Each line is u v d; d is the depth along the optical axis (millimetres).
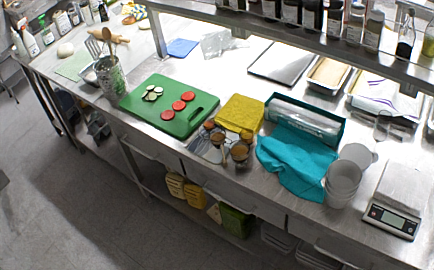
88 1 2070
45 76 1836
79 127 2448
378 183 1041
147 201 2199
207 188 1394
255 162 1221
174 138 1350
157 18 1608
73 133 2410
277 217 1188
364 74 1460
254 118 1357
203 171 1309
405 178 1019
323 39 1021
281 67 1584
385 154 1162
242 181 1171
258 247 1655
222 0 1181
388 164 1071
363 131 1254
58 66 1868
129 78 1672
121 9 2268
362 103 1282
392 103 1264
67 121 2340
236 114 1385
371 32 897
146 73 1682
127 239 2019
